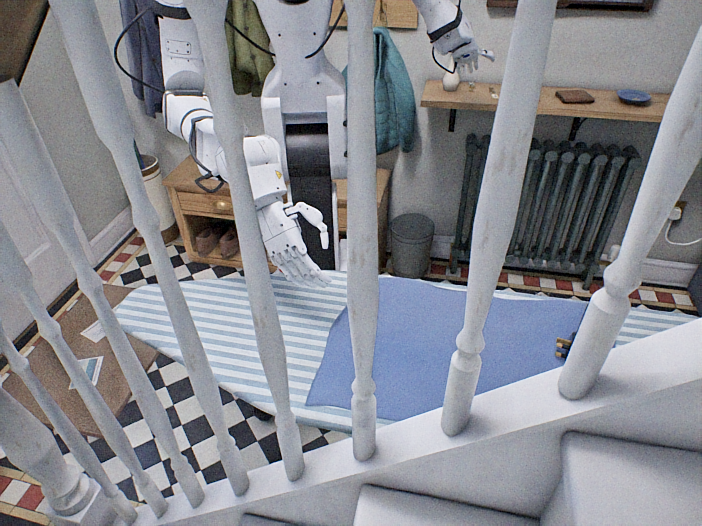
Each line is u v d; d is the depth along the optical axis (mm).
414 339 858
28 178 463
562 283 2266
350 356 831
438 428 596
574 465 474
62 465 1014
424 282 978
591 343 433
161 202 2445
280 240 811
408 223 2332
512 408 534
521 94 314
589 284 2198
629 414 472
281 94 1087
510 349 834
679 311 2100
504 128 332
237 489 817
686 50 1655
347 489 712
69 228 513
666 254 2165
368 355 522
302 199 1262
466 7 1732
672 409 454
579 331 445
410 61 1897
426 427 613
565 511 534
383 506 654
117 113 402
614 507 440
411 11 1764
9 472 1591
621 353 480
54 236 2194
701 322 440
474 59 1519
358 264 437
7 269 571
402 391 772
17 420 887
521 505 629
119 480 1564
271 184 799
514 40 301
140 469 903
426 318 898
